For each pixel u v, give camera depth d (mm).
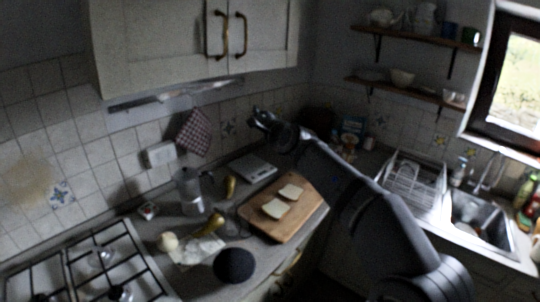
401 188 992
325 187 274
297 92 1478
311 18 1319
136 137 736
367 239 197
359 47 1261
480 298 645
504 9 714
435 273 143
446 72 969
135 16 373
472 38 733
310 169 312
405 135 1247
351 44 1288
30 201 457
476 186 919
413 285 138
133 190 786
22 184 429
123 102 663
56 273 452
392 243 173
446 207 860
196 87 880
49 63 420
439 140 1107
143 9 379
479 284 644
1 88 323
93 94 562
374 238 188
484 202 882
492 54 882
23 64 362
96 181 652
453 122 1020
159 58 456
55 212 537
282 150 381
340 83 1441
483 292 632
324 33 1379
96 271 508
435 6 799
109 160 673
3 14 266
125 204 763
